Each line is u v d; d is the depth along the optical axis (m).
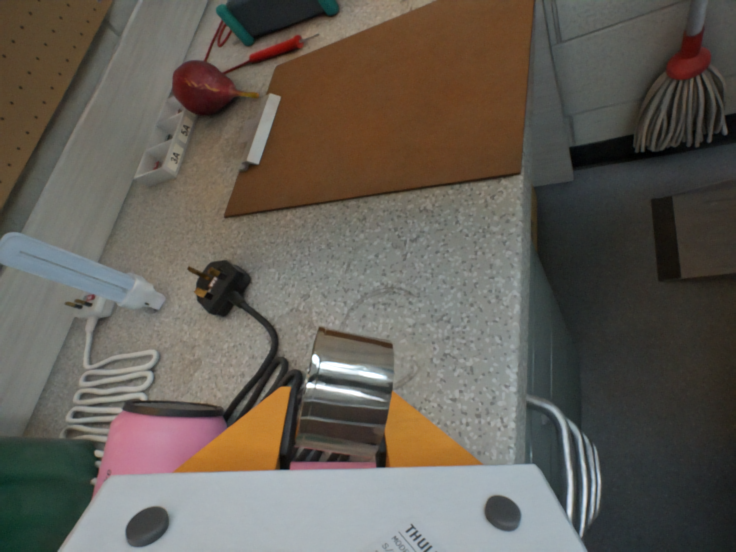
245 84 0.564
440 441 0.115
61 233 0.548
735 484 0.816
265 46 0.578
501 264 0.273
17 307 0.505
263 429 0.116
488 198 0.298
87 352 0.496
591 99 1.001
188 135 0.584
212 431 0.285
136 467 0.257
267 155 0.463
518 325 0.254
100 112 0.597
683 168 1.083
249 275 0.403
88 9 0.588
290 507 0.070
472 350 0.261
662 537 0.839
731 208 0.991
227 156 0.514
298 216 0.399
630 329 1.004
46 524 0.354
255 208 0.435
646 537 0.851
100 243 0.588
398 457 0.108
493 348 0.255
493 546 0.065
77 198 0.566
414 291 0.300
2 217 0.512
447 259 0.296
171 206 0.539
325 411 0.104
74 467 0.387
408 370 0.278
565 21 0.834
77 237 0.563
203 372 0.383
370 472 0.078
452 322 0.275
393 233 0.330
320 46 0.501
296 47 0.521
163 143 0.575
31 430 0.500
